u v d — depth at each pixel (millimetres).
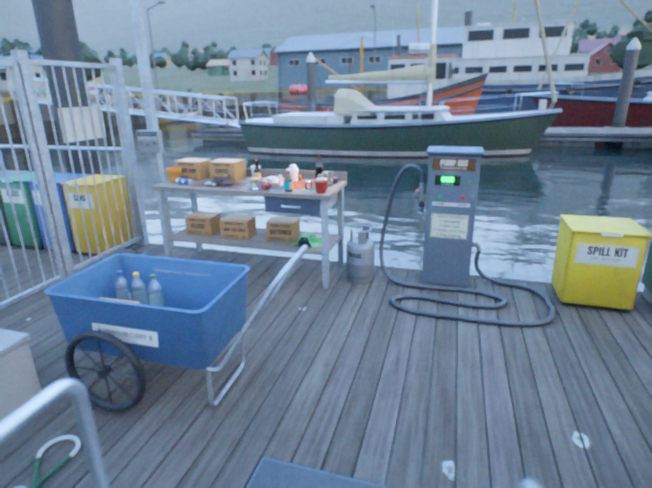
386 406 2355
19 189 4603
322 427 2218
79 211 4450
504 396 2413
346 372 2643
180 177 4189
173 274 2732
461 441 2114
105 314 2232
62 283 2400
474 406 2343
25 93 3429
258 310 2035
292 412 2324
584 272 3245
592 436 2129
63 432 2218
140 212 4775
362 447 2089
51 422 2287
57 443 2149
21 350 2360
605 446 2069
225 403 2401
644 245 3071
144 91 4263
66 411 2364
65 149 4876
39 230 4755
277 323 3212
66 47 4874
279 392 2480
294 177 3937
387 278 3936
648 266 3425
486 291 3649
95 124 4160
